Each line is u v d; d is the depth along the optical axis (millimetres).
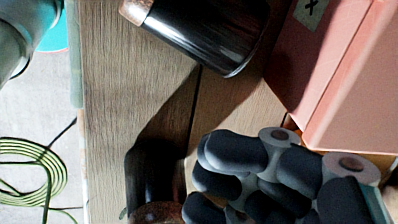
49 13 849
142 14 245
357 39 229
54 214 1712
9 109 1290
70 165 1530
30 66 1201
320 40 275
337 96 246
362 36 225
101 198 454
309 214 58
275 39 356
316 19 282
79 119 663
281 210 71
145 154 376
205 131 418
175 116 392
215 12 246
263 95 401
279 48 344
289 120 437
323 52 269
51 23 877
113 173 429
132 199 336
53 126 1380
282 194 64
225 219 79
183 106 386
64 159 1501
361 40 225
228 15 250
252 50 262
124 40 322
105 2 297
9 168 1468
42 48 1022
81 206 1717
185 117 397
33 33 714
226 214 80
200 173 76
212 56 269
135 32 319
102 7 299
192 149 432
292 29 321
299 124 294
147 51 334
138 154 380
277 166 54
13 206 1595
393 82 244
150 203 319
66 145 1454
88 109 362
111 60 332
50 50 1031
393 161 497
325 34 269
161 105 379
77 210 1729
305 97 288
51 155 1452
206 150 58
